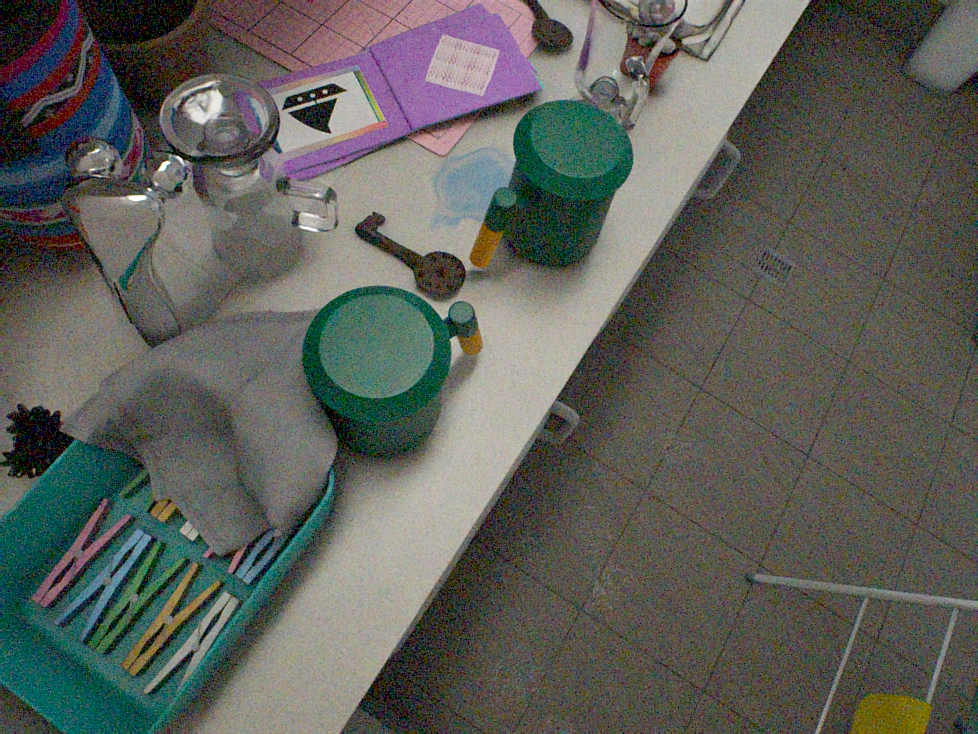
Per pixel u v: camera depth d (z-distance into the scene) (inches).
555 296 21.50
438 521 18.38
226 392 15.77
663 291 64.24
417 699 48.44
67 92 15.04
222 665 16.38
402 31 24.73
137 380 15.63
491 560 52.80
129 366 15.72
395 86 23.09
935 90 79.68
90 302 19.38
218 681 16.24
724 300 64.79
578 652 51.10
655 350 61.73
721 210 68.86
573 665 50.71
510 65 23.82
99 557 16.80
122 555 16.50
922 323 66.97
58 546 16.47
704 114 25.33
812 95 77.03
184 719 15.84
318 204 21.62
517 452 19.41
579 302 21.54
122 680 15.86
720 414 60.18
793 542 56.63
